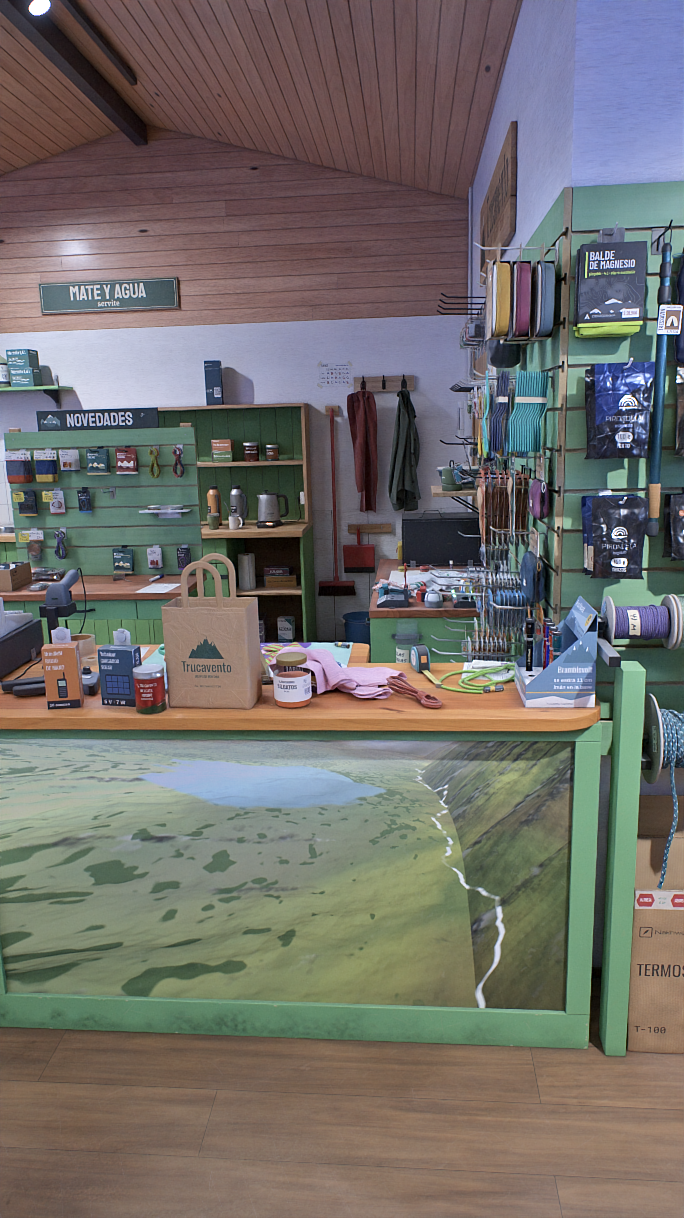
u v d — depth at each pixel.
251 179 5.354
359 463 5.567
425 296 5.417
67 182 5.455
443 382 5.524
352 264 5.413
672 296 1.961
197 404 5.697
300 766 2.025
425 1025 2.140
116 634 2.061
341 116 4.285
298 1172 1.792
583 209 1.937
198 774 2.054
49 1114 1.964
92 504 4.244
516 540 2.467
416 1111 1.940
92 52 4.238
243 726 1.955
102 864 2.132
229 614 1.957
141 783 2.072
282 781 2.038
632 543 1.925
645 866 2.258
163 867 2.119
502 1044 2.132
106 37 3.982
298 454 5.695
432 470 5.656
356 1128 1.899
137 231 5.484
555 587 2.135
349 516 5.774
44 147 5.268
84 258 5.551
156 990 2.201
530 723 1.892
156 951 2.175
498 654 2.652
